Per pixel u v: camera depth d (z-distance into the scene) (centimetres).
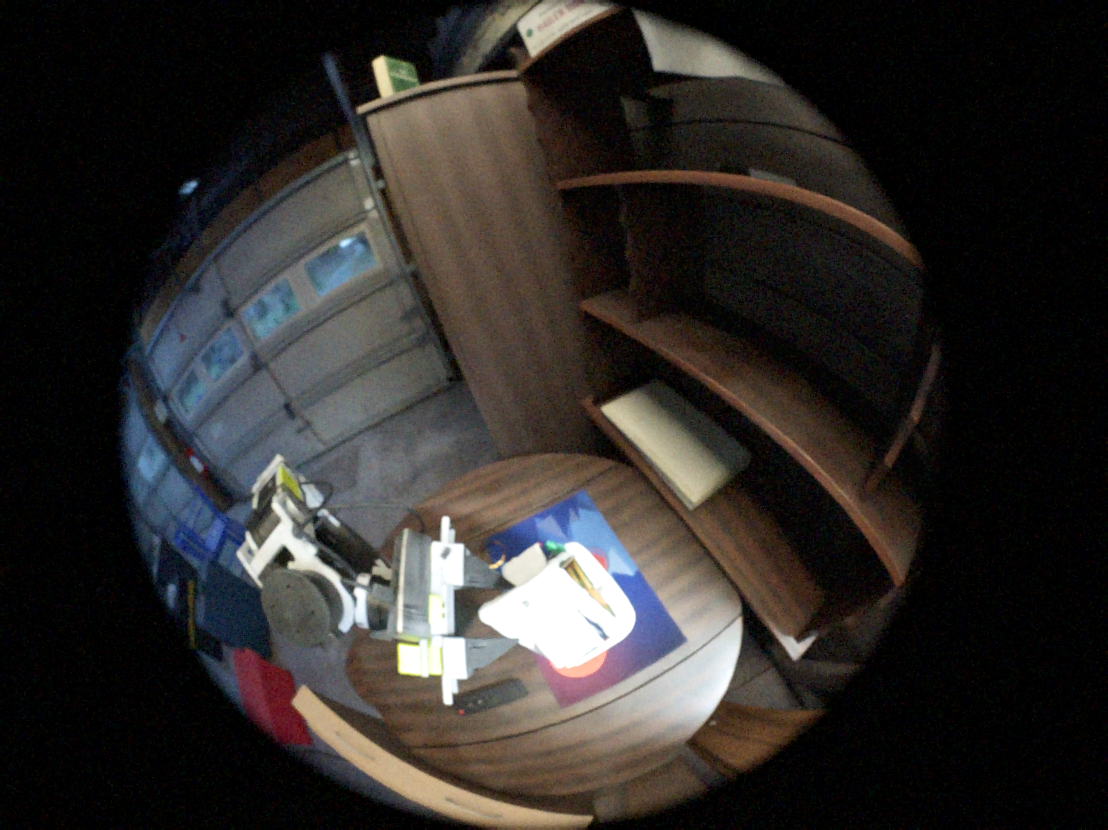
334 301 170.0
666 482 60.5
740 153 29.9
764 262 42.2
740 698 52.0
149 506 106.4
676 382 93.6
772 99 12.0
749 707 25.7
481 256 58.4
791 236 32.4
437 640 20.8
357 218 144.7
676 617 41.7
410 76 32.3
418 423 224.3
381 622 20.1
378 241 161.3
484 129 40.6
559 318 74.9
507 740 29.0
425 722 32.2
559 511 65.4
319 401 206.9
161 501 126.3
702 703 26.6
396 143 36.1
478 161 45.2
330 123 88.8
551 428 96.1
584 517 62.8
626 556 53.8
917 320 10.9
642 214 38.5
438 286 58.6
